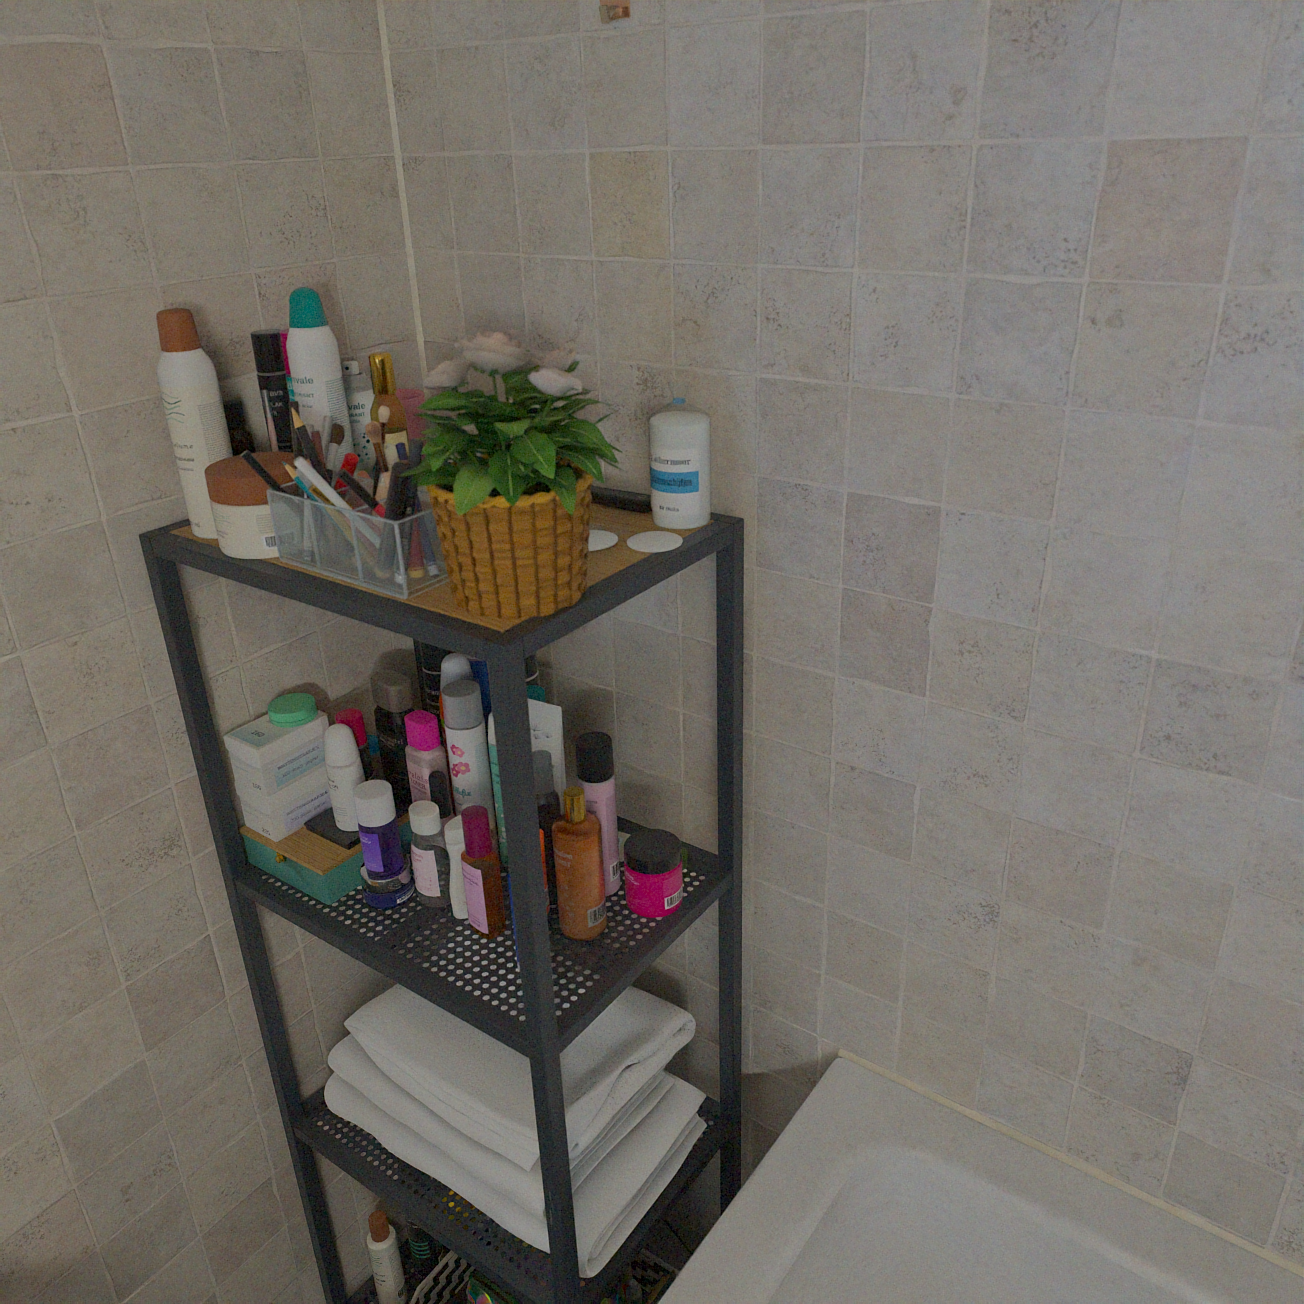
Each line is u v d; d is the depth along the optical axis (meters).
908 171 0.952
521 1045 1.057
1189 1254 1.146
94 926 1.199
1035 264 0.919
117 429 1.092
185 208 1.097
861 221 0.993
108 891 1.203
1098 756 1.049
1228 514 0.903
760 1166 1.257
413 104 1.247
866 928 1.304
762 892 1.384
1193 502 0.915
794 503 1.144
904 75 0.925
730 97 1.022
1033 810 1.112
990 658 1.077
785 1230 1.184
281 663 1.320
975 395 0.990
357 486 0.938
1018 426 0.977
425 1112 1.339
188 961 1.311
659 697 1.365
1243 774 0.974
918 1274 1.281
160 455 1.134
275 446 1.167
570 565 0.897
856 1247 1.257
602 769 1.173
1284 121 0.786
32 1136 1.197
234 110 1.115
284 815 1.276
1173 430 0.904
